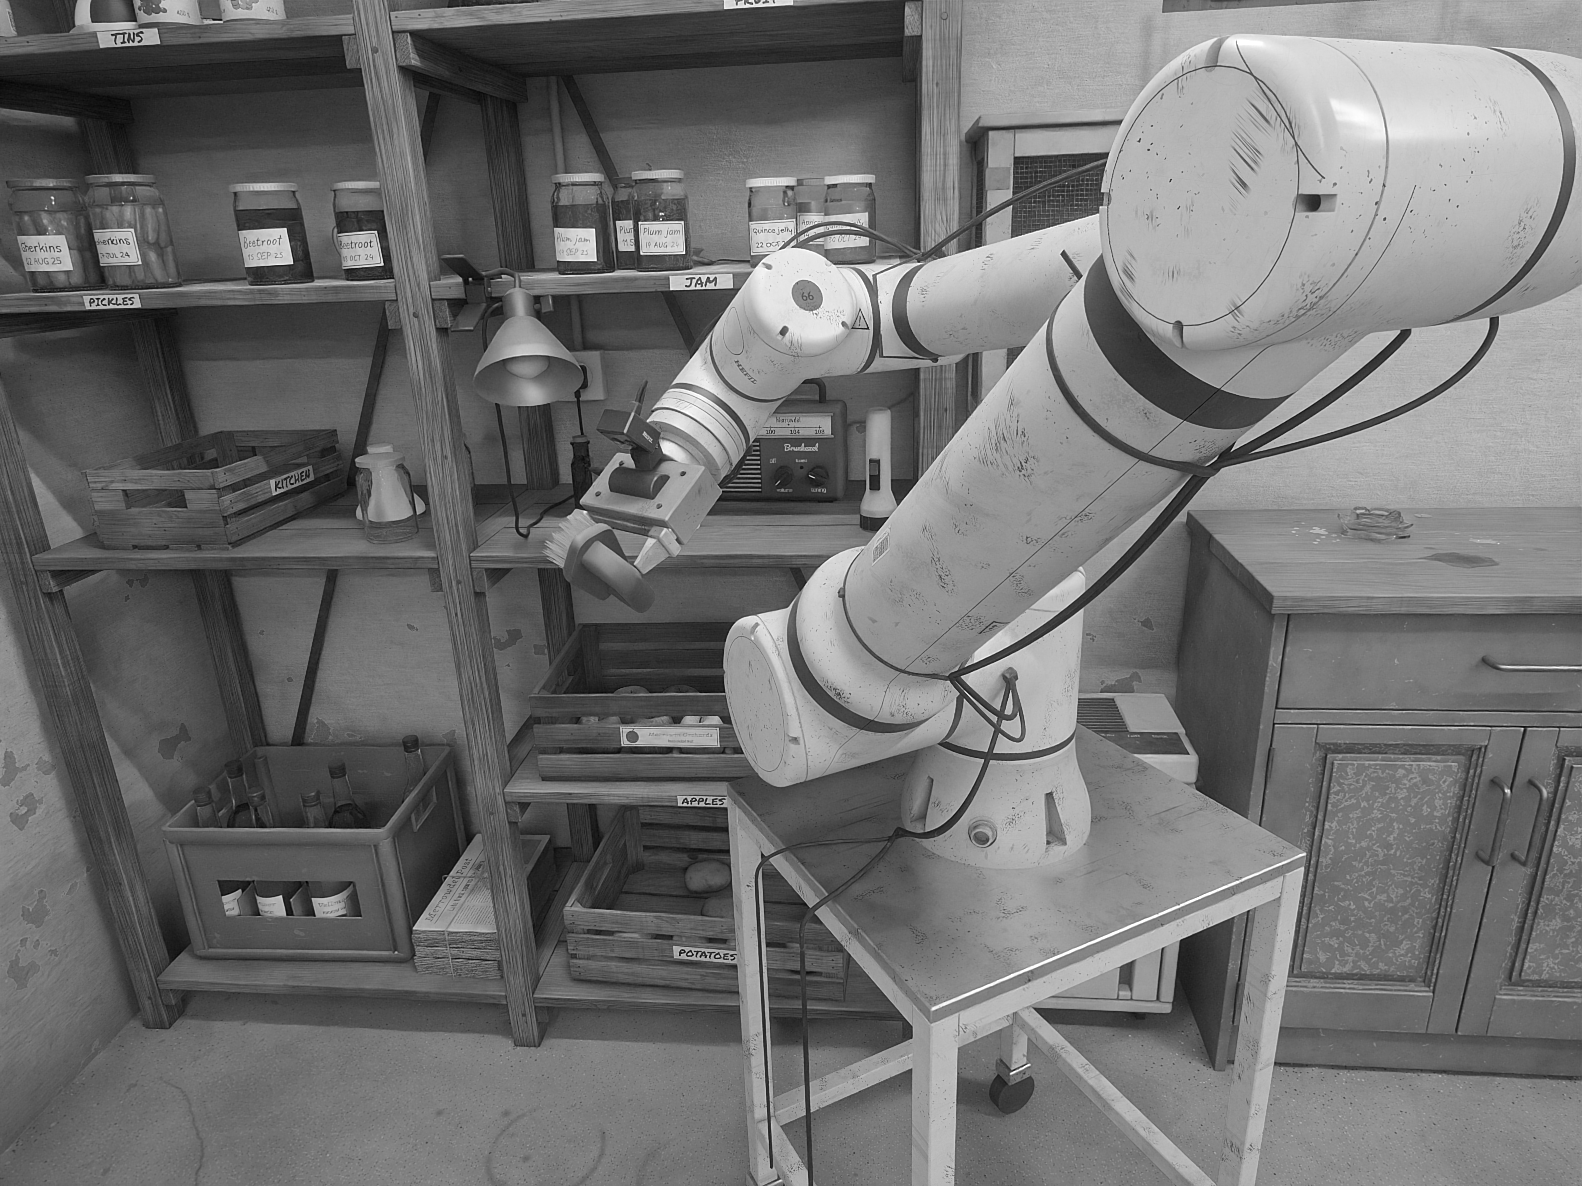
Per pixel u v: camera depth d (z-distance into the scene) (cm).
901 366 100.4
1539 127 41.1
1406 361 166.7
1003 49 157.5
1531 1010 155.3
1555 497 171.5
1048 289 75.0
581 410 183.0
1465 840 147.4
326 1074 171.2
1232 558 152.1
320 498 173.2
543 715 155.7
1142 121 43.2
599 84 164.8
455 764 211.0
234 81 155.7
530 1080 168.4
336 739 211.8
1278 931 104.4
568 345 179.3
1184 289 42.7
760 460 163.9
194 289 138.9
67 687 160.0
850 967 175.0
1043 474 56.4
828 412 159.6
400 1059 173.8
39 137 165.3
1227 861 101.8
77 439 172.8
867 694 81.1
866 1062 142.9
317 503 172.3
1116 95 157.9
